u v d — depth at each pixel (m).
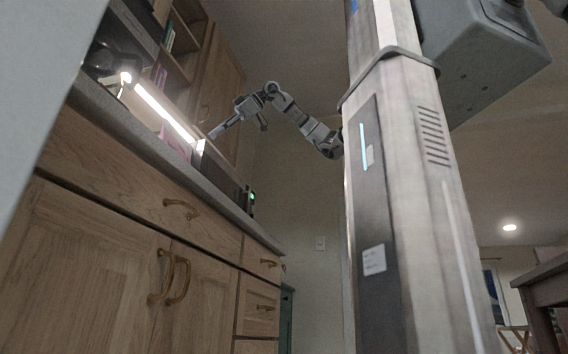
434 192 0.376
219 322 0.901
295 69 2.482
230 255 0.995
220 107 1.702
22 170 0.287
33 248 0.445
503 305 6.373
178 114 1.354
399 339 0.332
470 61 0.543
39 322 0.439
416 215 0.364
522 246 6.659
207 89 1.582
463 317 0.316
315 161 2.806
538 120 2.505
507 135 3.208
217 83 1.697
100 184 0.557
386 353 0.346
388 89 0.455
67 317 0.477
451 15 0.528
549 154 3.510
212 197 0.900
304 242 2.501
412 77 0.460
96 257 0.539
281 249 1.441
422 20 0.599
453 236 0.358
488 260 6.718
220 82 1.734
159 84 1.340
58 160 0.487
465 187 4.290
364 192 0.448
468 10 0.494
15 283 0.420
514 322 6.131
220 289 0.926
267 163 2.940
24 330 0.420
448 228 0.360
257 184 2.867
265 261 1.225
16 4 0.297
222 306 0.929
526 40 0.526
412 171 0.388
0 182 0.270
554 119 2.490
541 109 2.438
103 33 0.694
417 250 0.347
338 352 2.098
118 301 0.569
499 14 0.521
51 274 0.461
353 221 0.465
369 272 0.401
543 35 2.166
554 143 3.317
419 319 0.319
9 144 0.279
